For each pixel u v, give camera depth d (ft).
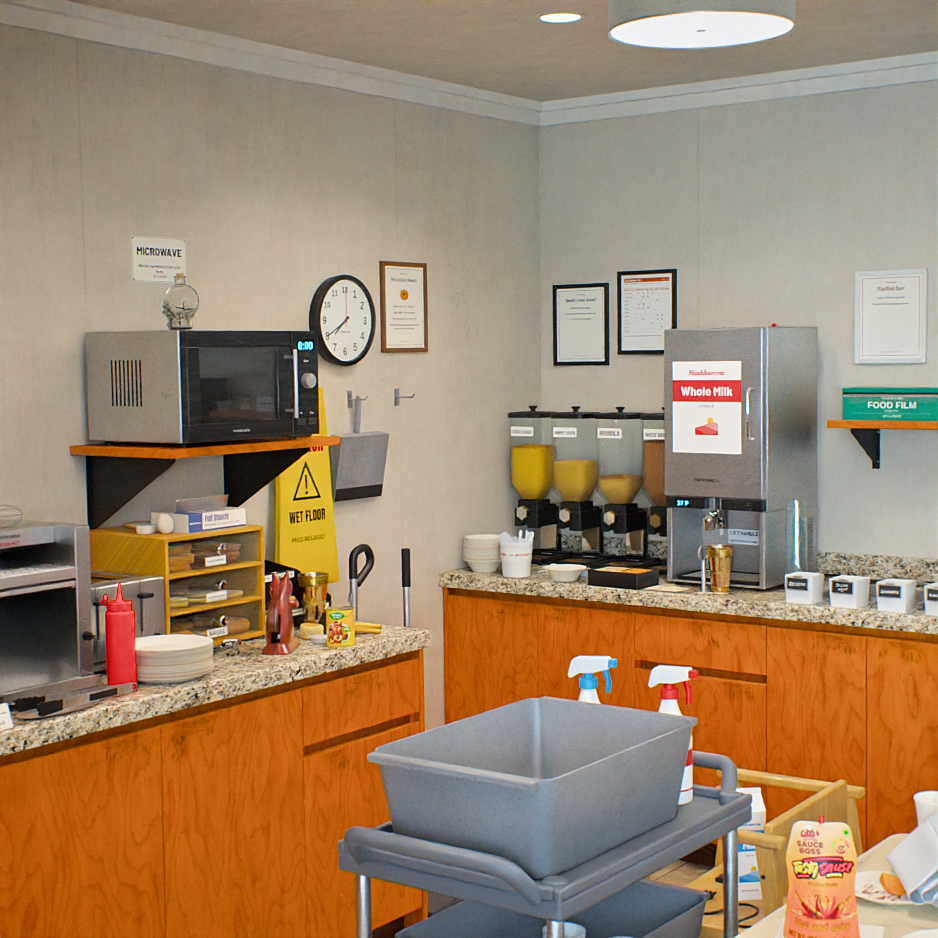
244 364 14.237
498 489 19.846
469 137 19.127
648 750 9.126
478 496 19.511
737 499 17.232
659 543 19.577
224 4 14.297
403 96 18.009
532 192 20.233
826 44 16.597
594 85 18.901
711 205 18.934
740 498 17.076
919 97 17.377
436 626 18.916
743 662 16.677
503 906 8.362
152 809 12.410
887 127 17.608
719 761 10.115
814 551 18.019
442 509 18.936
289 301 16.700
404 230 18.193
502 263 19.758
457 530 19.188
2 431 13.856
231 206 15.980
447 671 19.007
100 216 14.647
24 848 11.444
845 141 17.903
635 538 19.268
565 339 20.239
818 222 18.154
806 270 18.278
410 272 18.258
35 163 14.049
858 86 17.712
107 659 12.459
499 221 19.678
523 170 20.057
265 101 16.322
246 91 16.100
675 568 17.745
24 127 13.944
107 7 14.376
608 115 19.617
